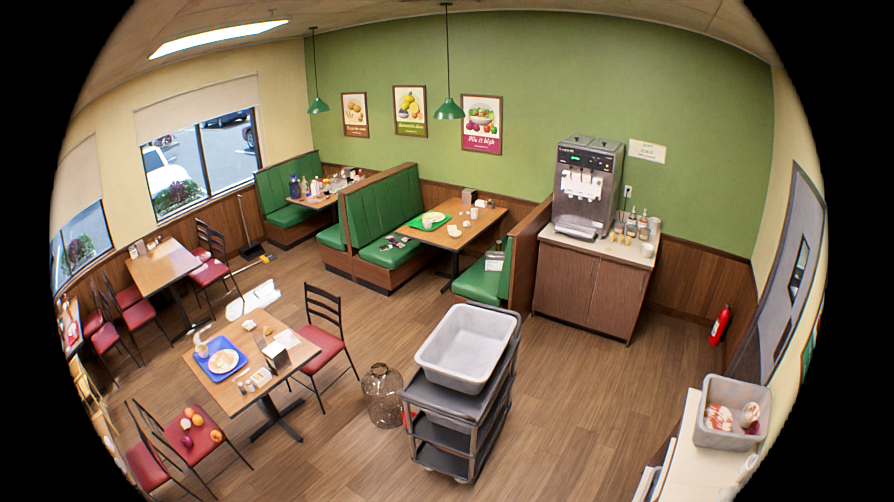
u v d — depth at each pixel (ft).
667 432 7.306
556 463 7.198
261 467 7.021
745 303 8.267
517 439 7.930
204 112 12.697
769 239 7.046
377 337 11.333
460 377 5.711
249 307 12.622
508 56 11.052
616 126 10.089
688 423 4.546
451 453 7.208
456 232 11.769
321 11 8.802
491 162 13.115
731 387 4.416
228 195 14.885
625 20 8.415
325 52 15.253
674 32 7.677
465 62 11.978
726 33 5.634
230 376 6.579
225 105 13.444
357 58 14.425
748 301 7.998
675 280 10.734
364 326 11.795
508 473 7.115
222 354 7.050
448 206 13.731
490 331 7.222
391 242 13.441
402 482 7.018
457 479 6.907
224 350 7.141
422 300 12.950
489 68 11.608
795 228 5.131
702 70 7.684
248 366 6.879
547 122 11.332
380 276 12.933
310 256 15.819
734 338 8.420
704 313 10.402
